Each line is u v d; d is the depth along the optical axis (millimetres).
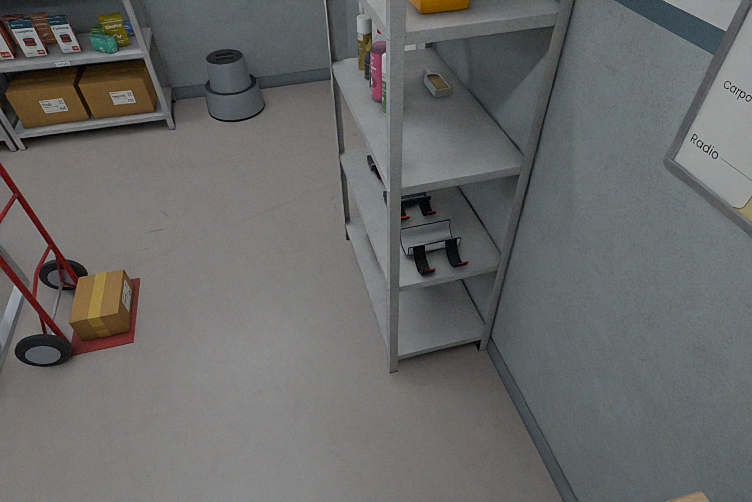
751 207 834
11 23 2974
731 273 903
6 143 3319
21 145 3352
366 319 2319
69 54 3140
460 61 1876
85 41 3284
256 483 1801
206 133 3511
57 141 3455
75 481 1819
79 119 3409
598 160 1200
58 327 2315
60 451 1899
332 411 1993
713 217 916
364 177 2184
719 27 834
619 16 1045
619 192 1149
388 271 1675
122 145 3411
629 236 1146
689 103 918
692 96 909
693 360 1033
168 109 3457
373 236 1911
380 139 1598
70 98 3303
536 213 1540
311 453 1874
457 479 1800
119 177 3148
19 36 3029
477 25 1141
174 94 3827
